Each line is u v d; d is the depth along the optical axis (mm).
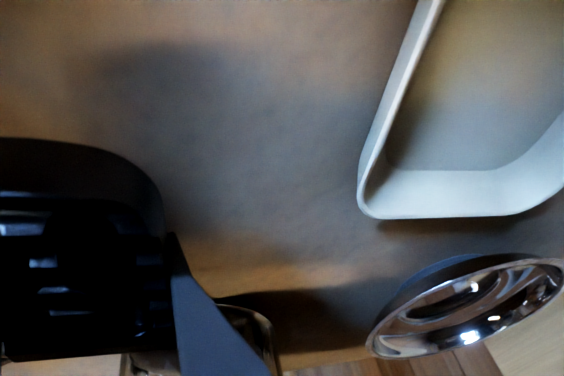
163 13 92
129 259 94
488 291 267
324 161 144
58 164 71
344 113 127
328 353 349
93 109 110
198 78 108
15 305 102
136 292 107
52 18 89
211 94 113
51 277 89
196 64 104
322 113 126
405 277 244
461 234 211
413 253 219
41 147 73
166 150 126
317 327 288
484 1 101
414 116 130
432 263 235
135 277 101
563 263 196
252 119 123
